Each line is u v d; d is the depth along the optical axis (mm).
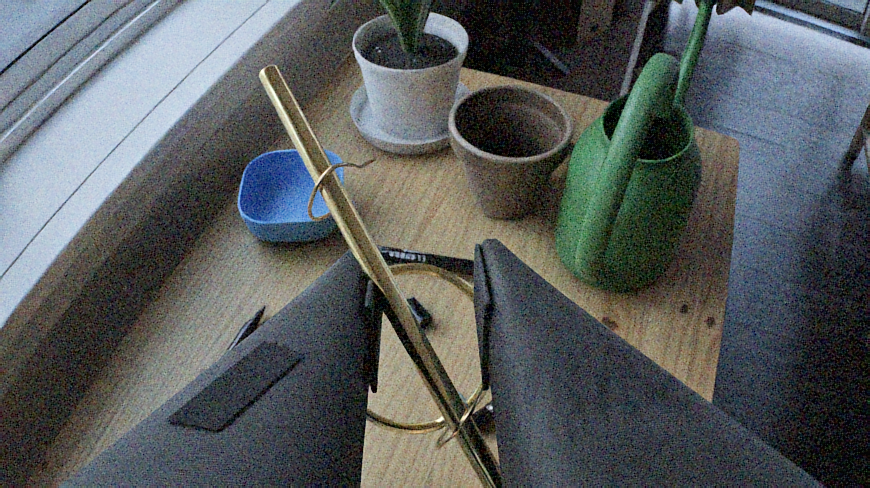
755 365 1454
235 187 823
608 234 501
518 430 80
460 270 611
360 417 93
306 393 83
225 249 640
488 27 1442
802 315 1541
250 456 72
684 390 81
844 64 2308
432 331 579
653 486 65
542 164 579
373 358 109
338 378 88
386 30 727
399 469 497
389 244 643
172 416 77
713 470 67
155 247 698
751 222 1747
